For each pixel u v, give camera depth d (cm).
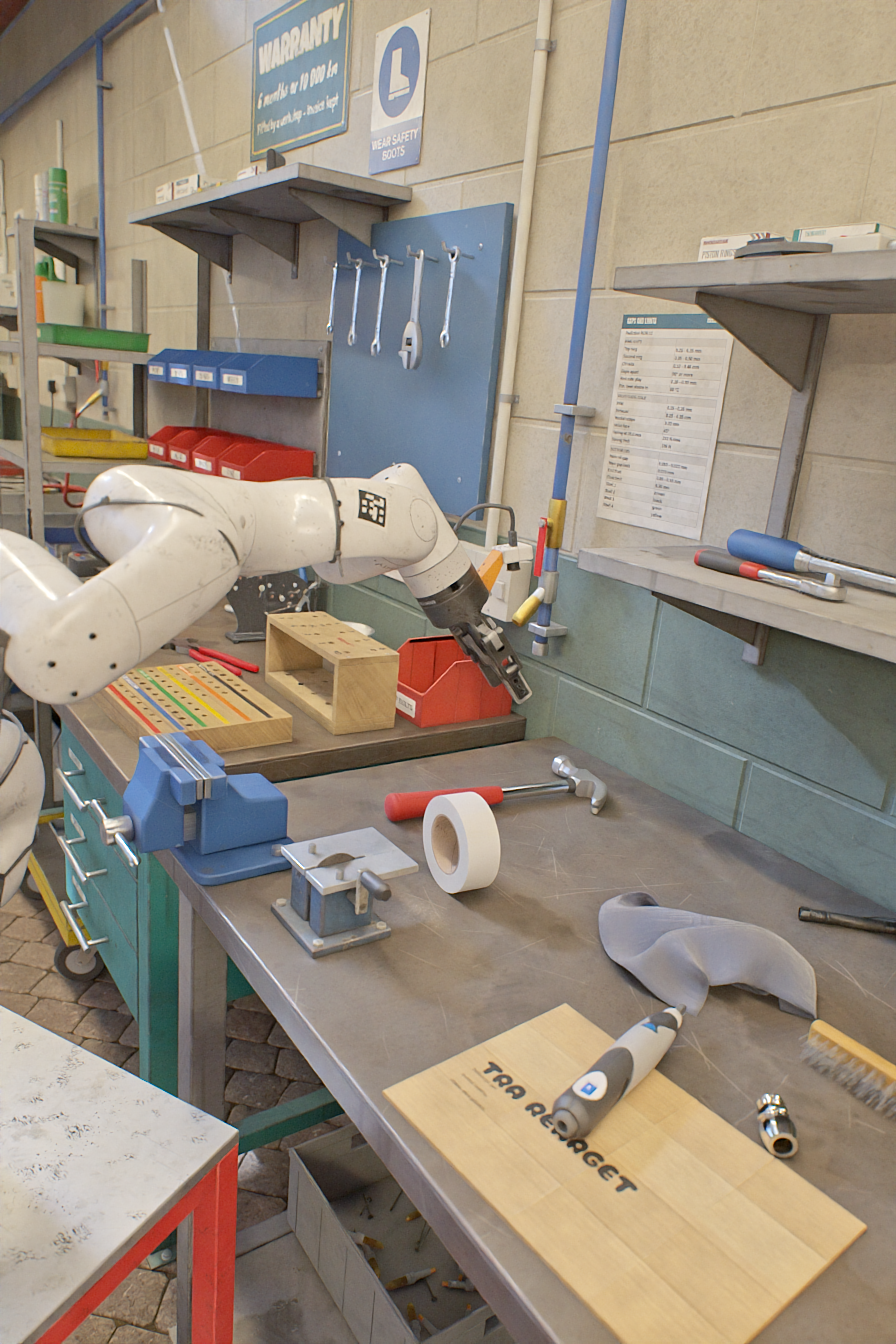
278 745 144.9
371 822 122.5
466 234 163.8
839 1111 78.7
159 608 70.1
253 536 81.6
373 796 130.2
